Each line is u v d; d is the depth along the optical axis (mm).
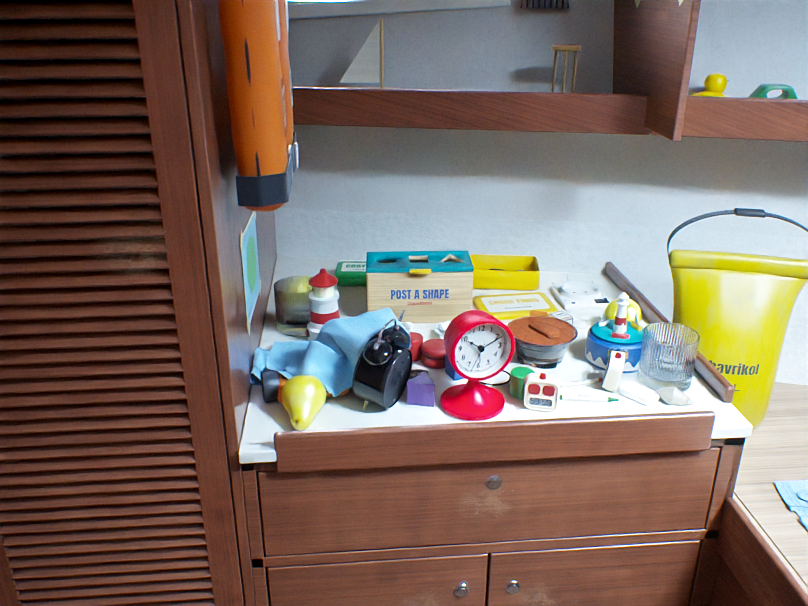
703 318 1353
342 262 1636
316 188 1728
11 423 1009
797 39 1468
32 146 863
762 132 1364
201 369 992
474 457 1073
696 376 1232
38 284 927
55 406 1007
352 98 1479
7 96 834
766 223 1560
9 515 1063
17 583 1113
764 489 1245
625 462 1116
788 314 1333
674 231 1358
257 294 1331
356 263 1631
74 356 972
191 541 1107
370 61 1532
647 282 1634
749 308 1331
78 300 937
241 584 1146
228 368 995
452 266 1380
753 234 1571
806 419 1442
